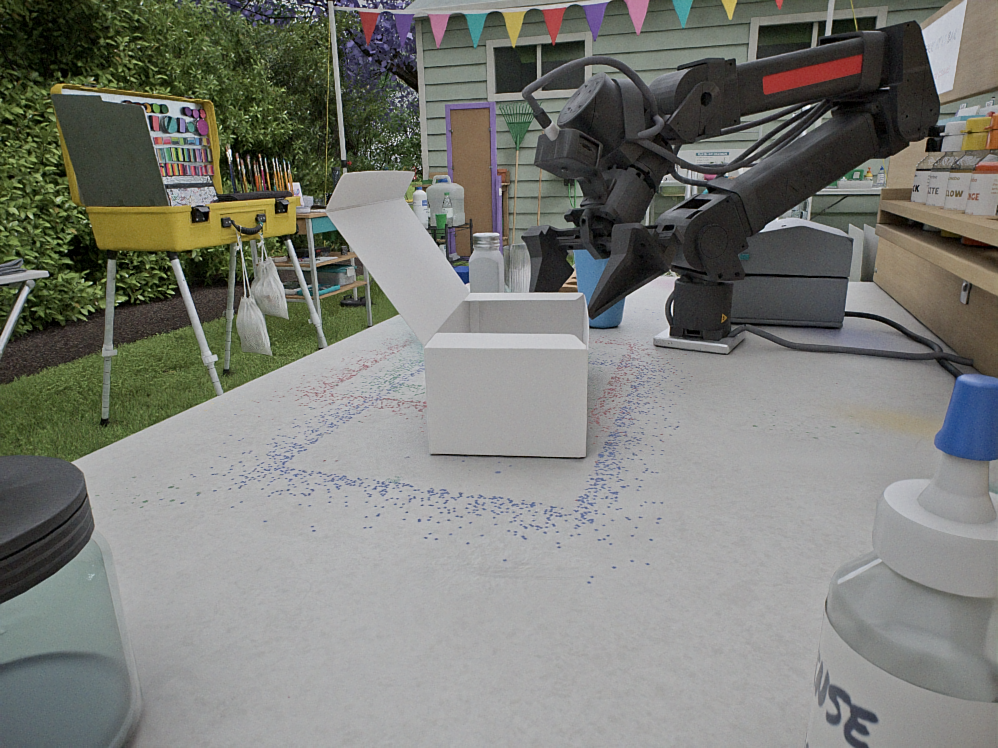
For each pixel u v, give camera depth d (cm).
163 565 33.9
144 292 528.5
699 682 25.5
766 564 32.9
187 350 368.5
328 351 73.7
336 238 416.1
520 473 43.2
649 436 48.7
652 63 630.8
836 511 37.7
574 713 24.2
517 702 24.7
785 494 39.7
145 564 34.0
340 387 61.3
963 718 13.9
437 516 38.1
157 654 27.6
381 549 34.9
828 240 75.5
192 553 34.9
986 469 14.2
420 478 42.8
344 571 33.1
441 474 43.3
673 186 607.8
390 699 25.0
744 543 34.7
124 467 45.5
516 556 34.0
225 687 25.8
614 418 52.3
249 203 259.8
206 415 54.9
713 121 63.6
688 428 50.0
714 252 66.6
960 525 14.2
